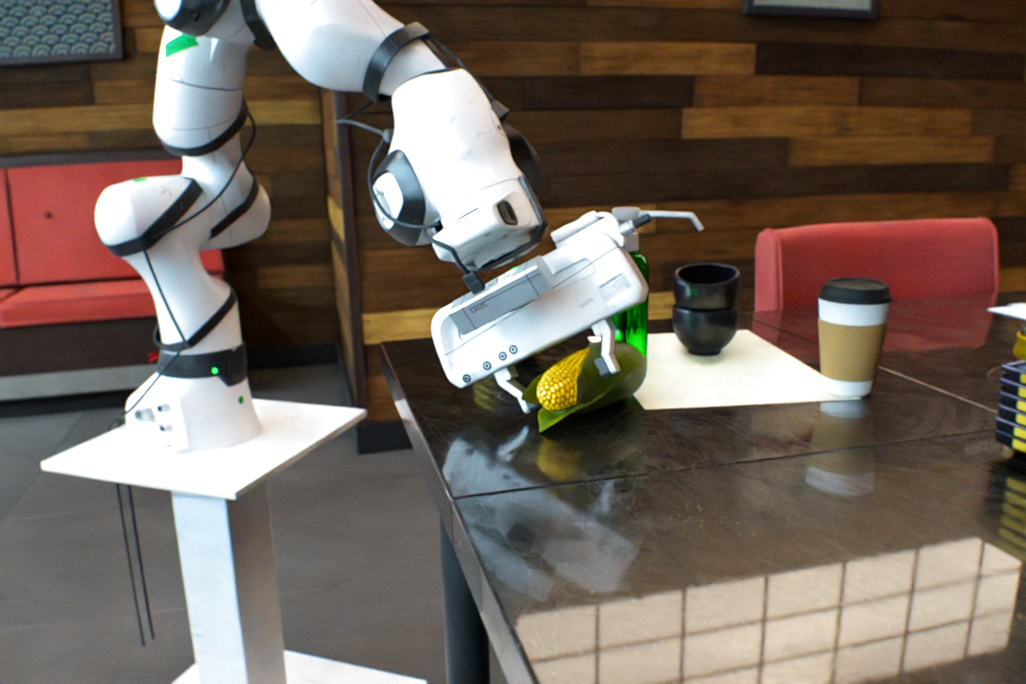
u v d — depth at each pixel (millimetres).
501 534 537
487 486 611
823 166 2845
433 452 681
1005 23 2886
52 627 1729
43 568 1979
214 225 1152
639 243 2744
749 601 454
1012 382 621
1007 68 2932
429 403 809
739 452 666
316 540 2098
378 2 2367
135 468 1131
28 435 2927
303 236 3632
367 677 1535
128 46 3284
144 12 3265
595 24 2536
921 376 859
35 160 3230
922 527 532
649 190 2705
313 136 3540
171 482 1082
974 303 1215
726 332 928
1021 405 615
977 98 2928
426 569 1941
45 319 3025
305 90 3488
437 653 1624
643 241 2746
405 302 2593
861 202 2909
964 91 2908
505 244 724
